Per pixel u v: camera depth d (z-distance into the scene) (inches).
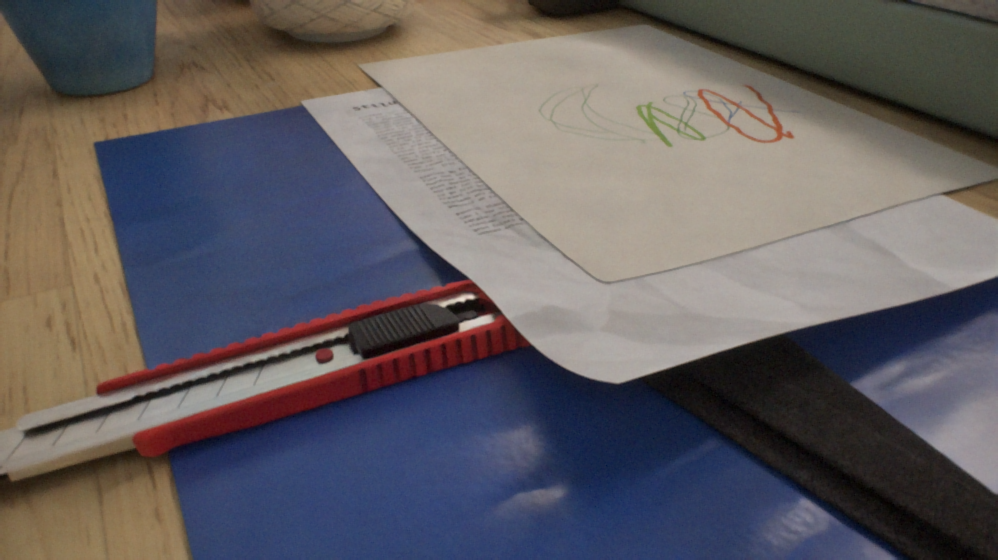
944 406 8.26
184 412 7.77
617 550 6.71
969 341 9.23
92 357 9.03
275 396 7.89
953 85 14.54
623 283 10.07
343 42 20.14
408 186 12.76
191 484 7.34
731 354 8.63
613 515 7.03
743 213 11.90
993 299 9.98
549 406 8.26
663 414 8.16
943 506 6.83
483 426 8.01
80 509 7.13
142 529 6.94
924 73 14.99
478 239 11.14
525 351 9.07
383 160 13.65
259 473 7.46
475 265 10.22
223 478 7.41
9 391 8.52
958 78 14.43
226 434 7.91
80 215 12.02
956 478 7.13
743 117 15.34
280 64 18.55
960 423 8.04
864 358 8.95
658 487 7.31
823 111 15.77
